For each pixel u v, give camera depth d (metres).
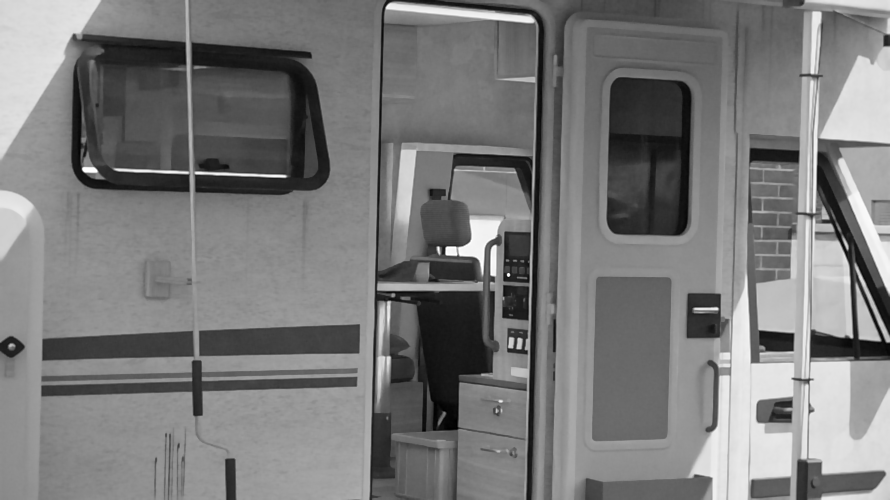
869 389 7.630
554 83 6.556
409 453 7.208
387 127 8.948
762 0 6.973
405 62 8.486
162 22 5.787
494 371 6.856
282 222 6.027
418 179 8.695
